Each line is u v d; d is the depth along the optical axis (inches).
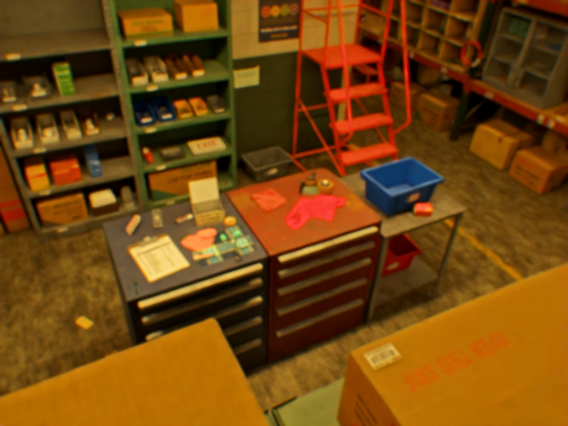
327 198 117.08
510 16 191.58
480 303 22.09
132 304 88.78
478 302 22.14
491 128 209.41
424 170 125.60
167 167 163.88
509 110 220.83
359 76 294.27
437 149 220.20
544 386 18.72
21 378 116.38
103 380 12.57
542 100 182.45
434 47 237.61
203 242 101.09
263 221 108.70
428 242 164.64
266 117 193.71
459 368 19.22
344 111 211.59
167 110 164.02
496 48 198.27
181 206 112.32
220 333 13.92
